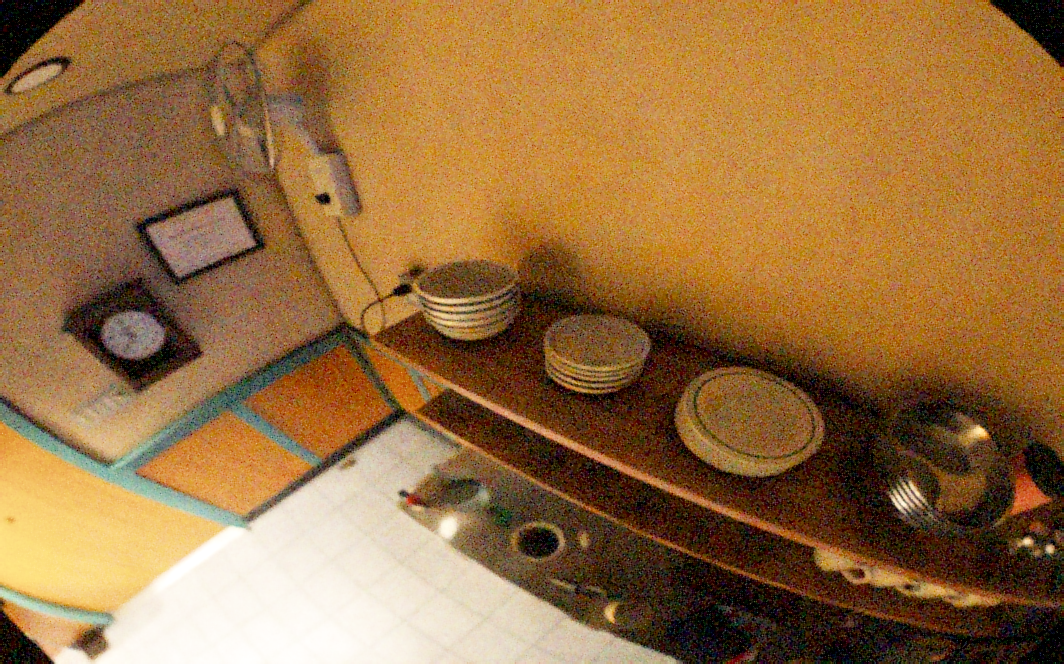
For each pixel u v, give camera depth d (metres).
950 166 0.153
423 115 0.442
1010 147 0.096
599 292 0.534
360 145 0.575
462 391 0.441
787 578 0.375
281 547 1.333
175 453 0.989
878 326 0.305
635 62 0.248
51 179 0.323
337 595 1.150
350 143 0.586
